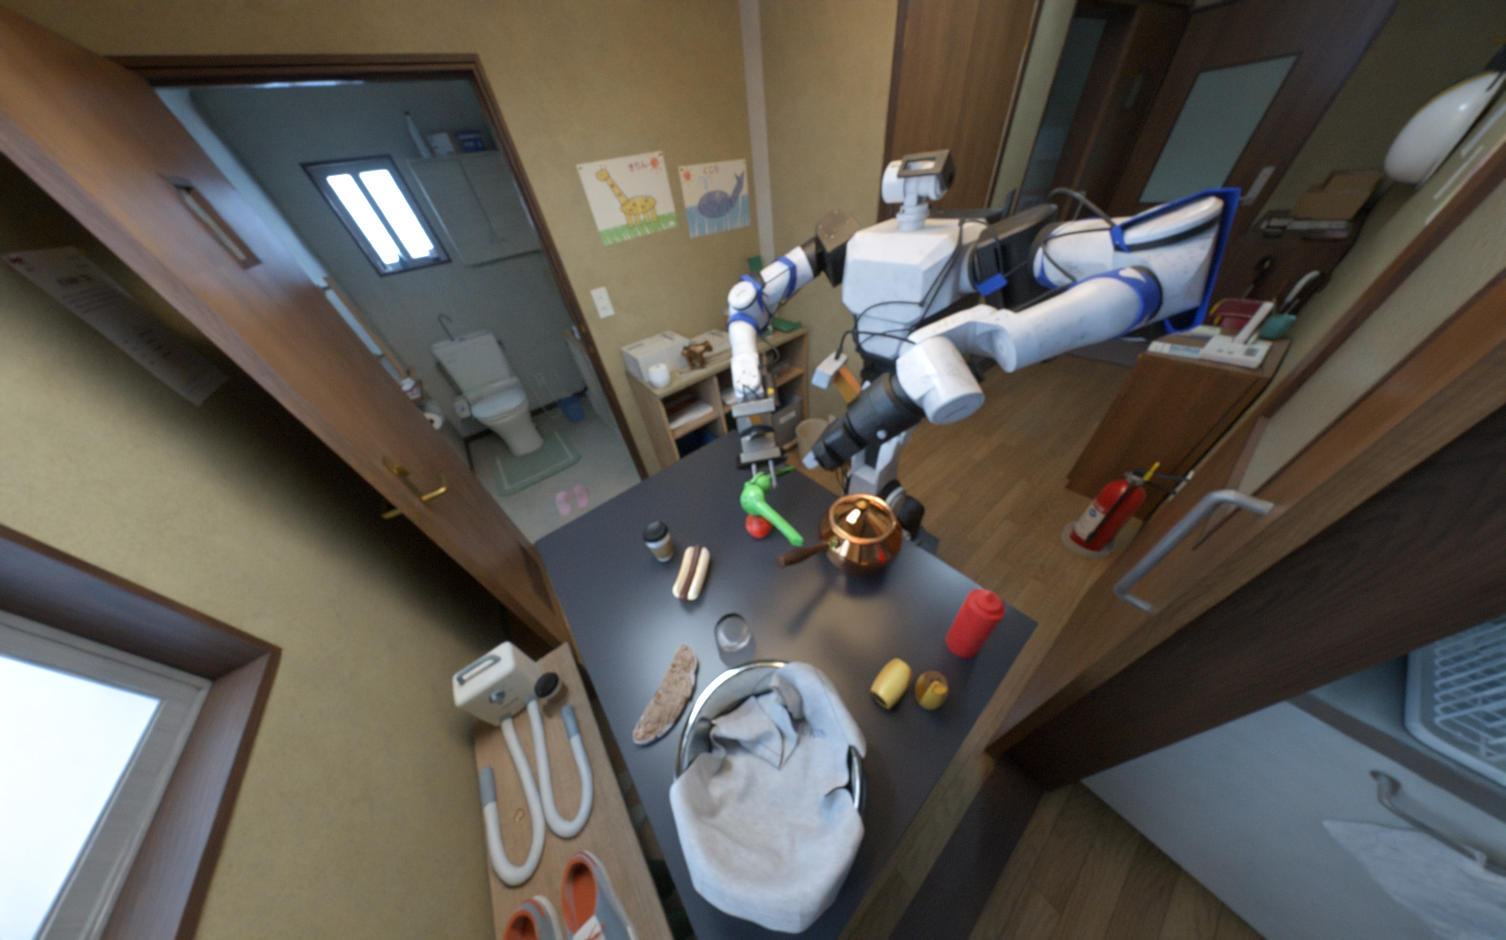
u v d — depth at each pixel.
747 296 0.920
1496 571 0.359
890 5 1.090
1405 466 0.346
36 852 0.390
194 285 0.602
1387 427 0.349
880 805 0.548
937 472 2.152
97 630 0.508
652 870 0.854
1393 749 0.513
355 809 0.636
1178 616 0.556
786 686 0.627
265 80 0.946
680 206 1.665
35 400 0.537
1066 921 0.906
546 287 2.973
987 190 1.809
